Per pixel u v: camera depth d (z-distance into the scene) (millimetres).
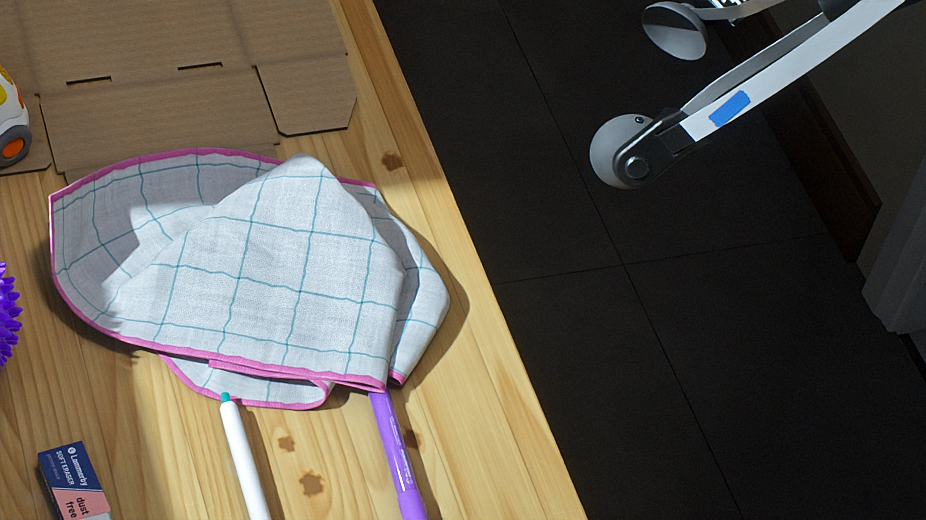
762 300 2181
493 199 2259
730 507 2007
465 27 2437
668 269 2204
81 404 1122
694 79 2396
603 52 2419
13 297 1099
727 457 2046
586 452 2043
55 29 1310
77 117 1260
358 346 1132
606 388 2096
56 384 1131
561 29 2442
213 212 1180
